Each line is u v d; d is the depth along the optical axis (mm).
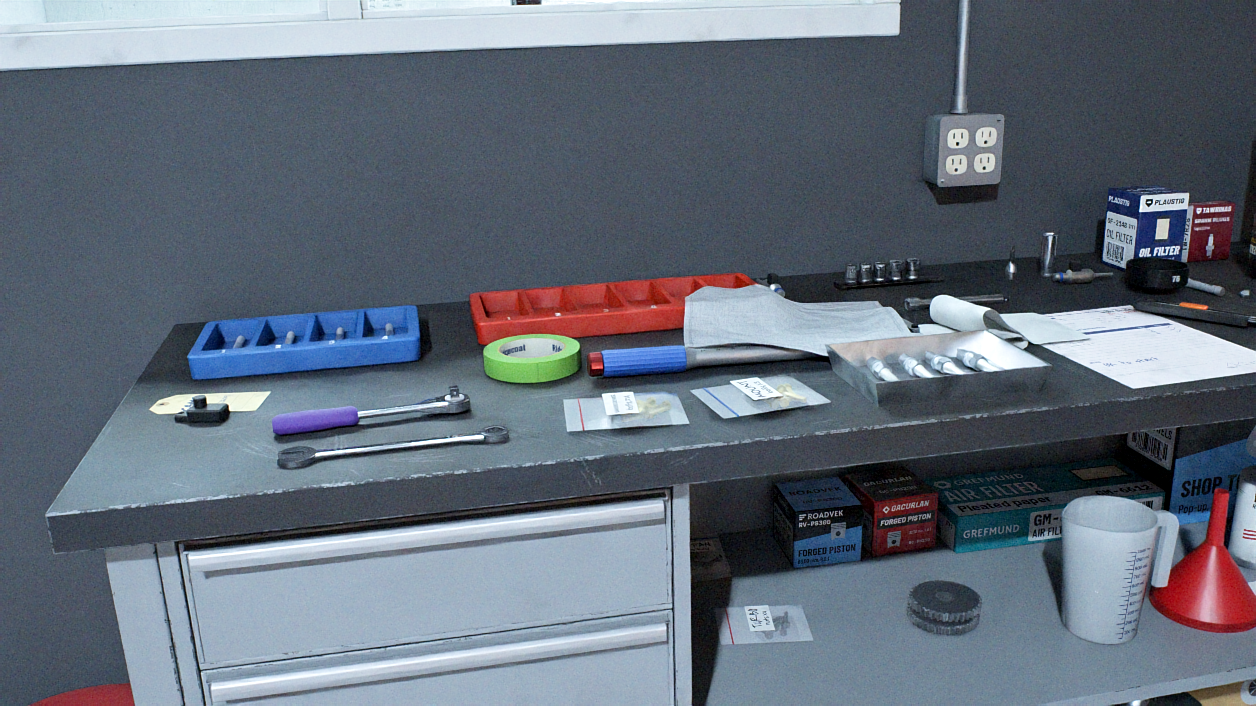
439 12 1532
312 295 1565
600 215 1618
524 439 1074
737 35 1577
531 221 1600
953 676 1345
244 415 1159
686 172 1626
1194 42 1735
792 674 1361
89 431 1555
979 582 1560
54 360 1517
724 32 1572
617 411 1092
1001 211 1751
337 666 1063
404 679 1100
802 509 1595
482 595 1090
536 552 1089
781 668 1374
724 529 1729
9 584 1594
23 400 1524
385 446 1051
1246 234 1859
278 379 1271
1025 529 1653
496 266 1608
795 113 1634
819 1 1638
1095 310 1451
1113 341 1319
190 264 1518
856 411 1121
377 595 1067
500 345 1291
